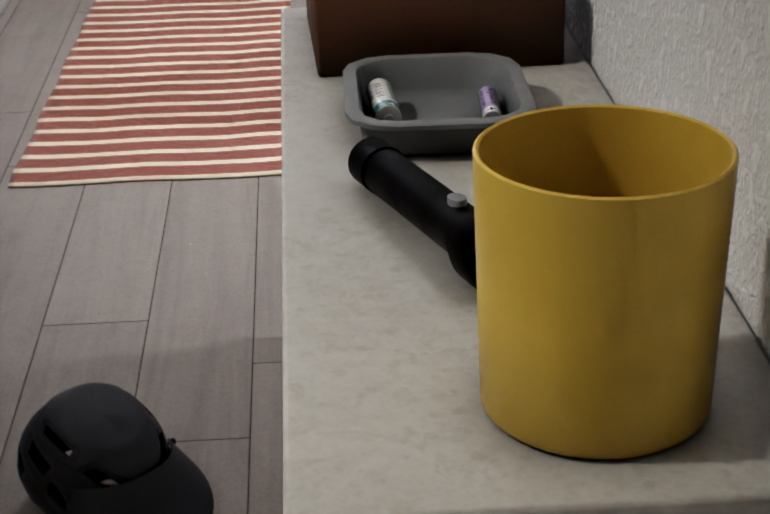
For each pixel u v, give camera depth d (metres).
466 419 0.552
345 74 0.848
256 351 2.660
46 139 3.639
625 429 0.516
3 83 4.052
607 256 0.486
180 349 2.673
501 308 0.517
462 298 0.641
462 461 0.527
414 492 0.510
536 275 0.499
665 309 0.499
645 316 0.497
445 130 0.780
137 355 2.657
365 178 0.733
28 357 2.660
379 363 0.591
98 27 4.493
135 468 2.141
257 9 4.630
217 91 3.940
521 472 0.520
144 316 2.792
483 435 0.542
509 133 0.548
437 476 0.519
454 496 0.507
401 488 0.512
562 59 0.924
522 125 0.551
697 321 0.509
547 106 0.857
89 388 2.222
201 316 2.787
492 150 0.541
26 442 2.192
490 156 0.541
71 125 3.725
